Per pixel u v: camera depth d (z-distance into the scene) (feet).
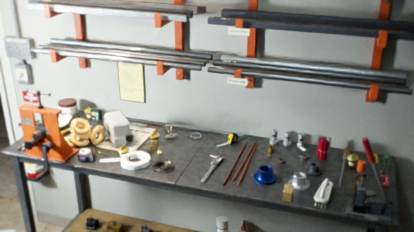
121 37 8.250
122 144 7.691
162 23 6.980
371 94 6.379
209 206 9.122
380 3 6.645
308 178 6.922
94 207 10.085
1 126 15.195
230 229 9.186
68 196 10.195
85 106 9.090
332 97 7.503
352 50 7.117
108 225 9.274
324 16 6.658
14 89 9.443
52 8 7.481
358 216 6.110
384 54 6.997
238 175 6.993
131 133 8.183
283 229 8.801
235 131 8.290
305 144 7.856
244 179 6.896
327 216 6.357
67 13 8.394
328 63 7.307
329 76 6.830
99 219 9.695
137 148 7.707
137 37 8.153
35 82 9.235
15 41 8.799
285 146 7.794
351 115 7.524
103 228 9.436
